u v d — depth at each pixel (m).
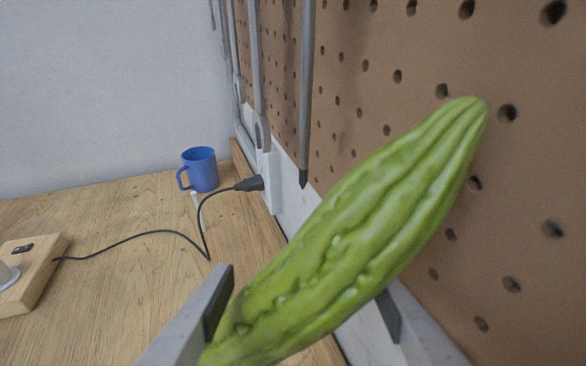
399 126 0.127
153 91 0.672
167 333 0.075
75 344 0.386
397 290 0.095
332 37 0.164
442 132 0.070
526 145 0.079
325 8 0.168
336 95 0.175
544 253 0.081
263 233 0.557
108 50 0.597
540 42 0.071
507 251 0.091
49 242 0.499
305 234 0.088
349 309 0.083
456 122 0.069
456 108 0.069
